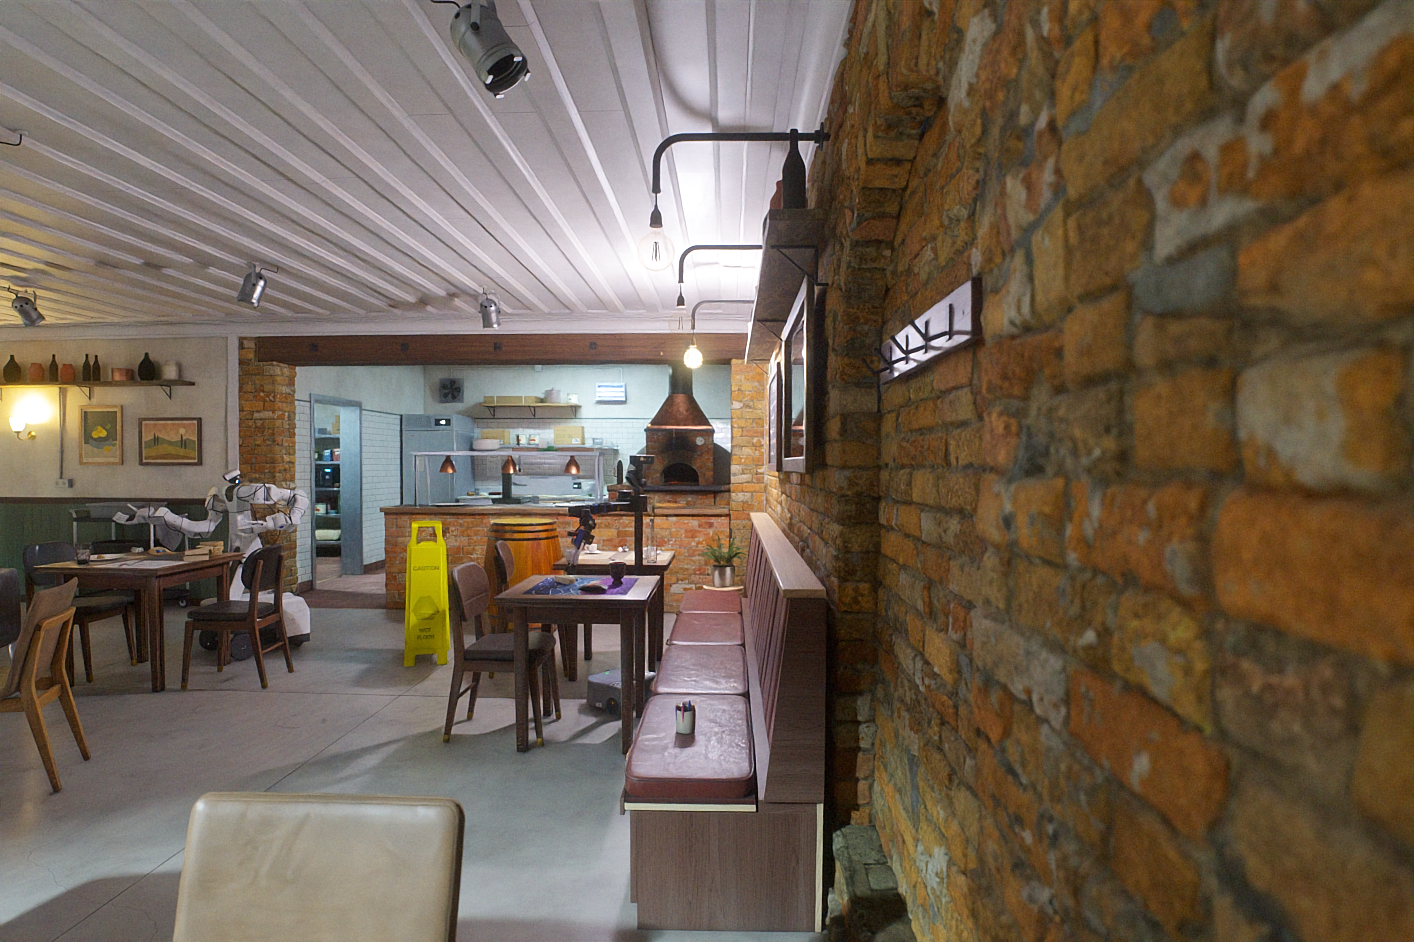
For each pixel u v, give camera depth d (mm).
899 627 1914
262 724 3743
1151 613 545
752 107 2666
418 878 1080
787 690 2072
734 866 2106
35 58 2237
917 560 1729
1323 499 388
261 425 6766
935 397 1562
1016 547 792
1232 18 444
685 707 2505
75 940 1971
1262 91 415
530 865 2459
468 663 3537
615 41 2247
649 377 10668
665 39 2278
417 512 6719
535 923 2140
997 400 898
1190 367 512
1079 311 661
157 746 3407
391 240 4288
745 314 6448
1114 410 606
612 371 10677
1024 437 800
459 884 1087
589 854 2537
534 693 3506
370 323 6660
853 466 2161
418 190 3559
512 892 2298
